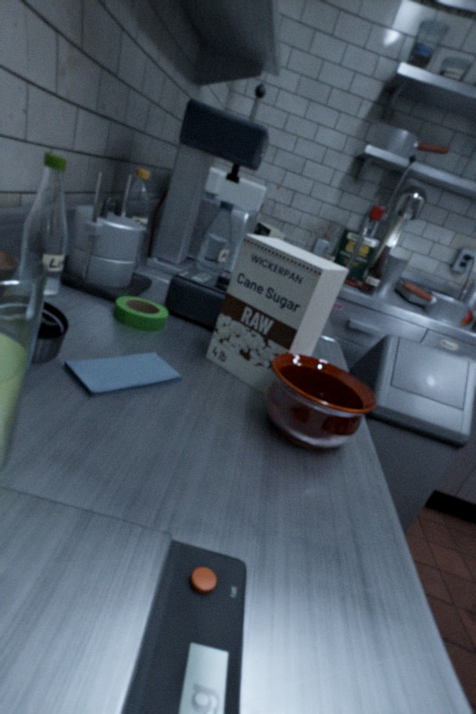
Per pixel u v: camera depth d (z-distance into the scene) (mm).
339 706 273
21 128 675
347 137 2079
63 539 269
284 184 2182
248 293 603
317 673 283
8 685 204
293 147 2116
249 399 589
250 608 306
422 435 1412
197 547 308
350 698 279
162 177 1458
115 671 217
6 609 226
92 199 990
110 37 855
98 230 714
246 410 559
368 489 489
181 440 455
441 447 1429
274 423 526
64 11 715
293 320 570
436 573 1740
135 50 967
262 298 591
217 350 651
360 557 388
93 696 207
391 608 349
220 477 422
